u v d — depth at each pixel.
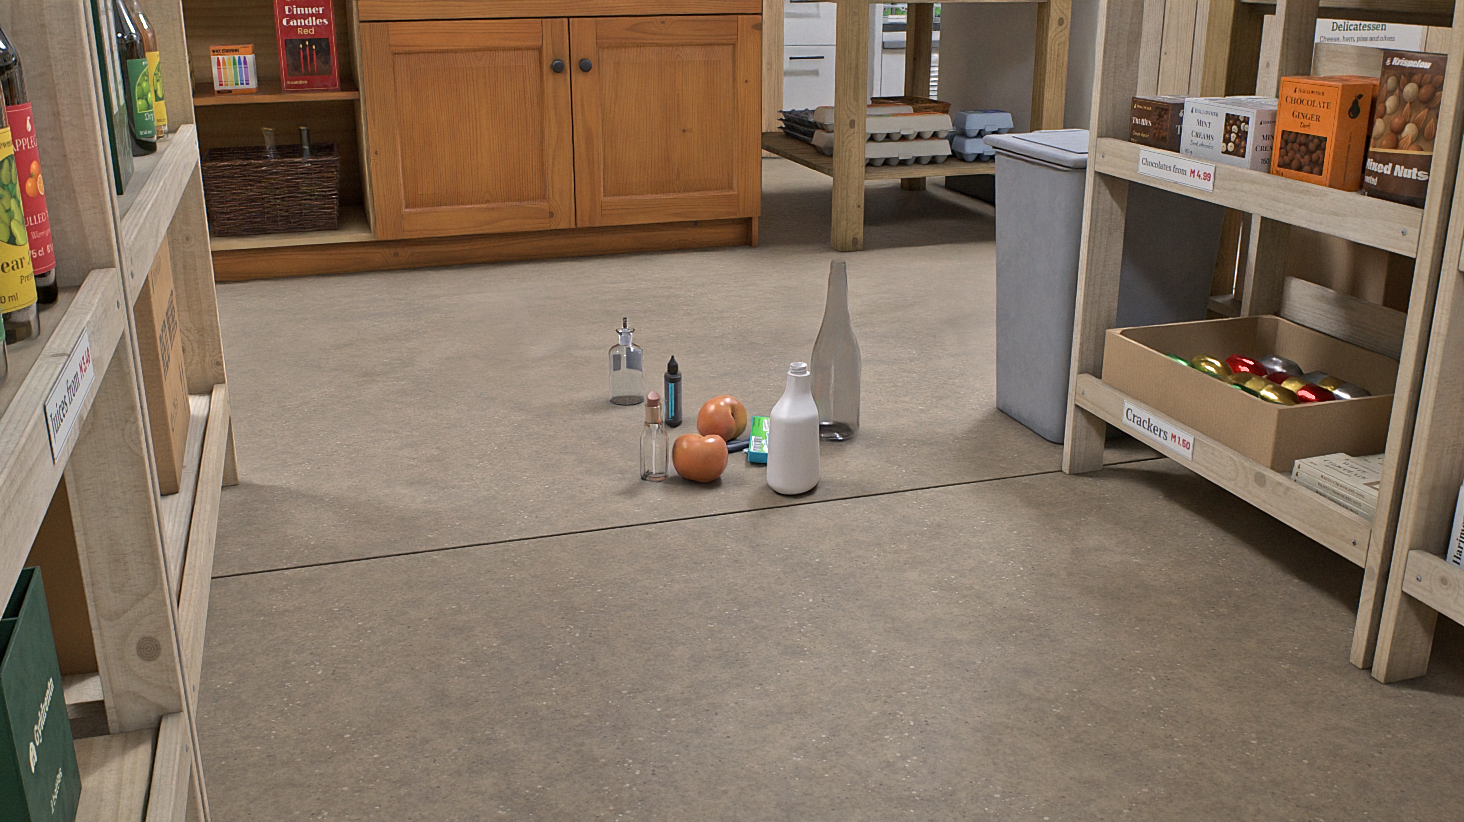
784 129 4.440
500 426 2.392
